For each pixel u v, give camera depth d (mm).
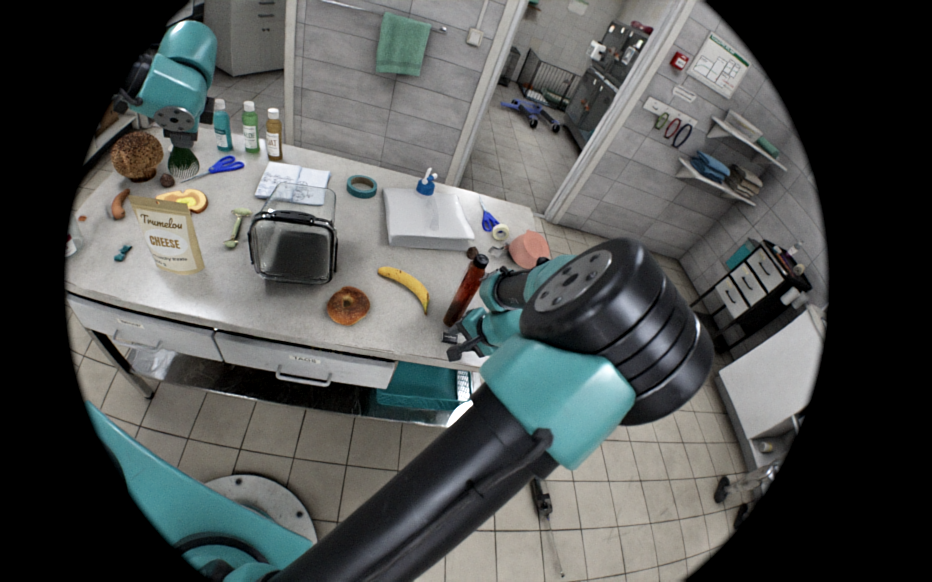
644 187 2575
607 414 199
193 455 1095
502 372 220
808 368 1483
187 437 1126
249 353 781
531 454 187
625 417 217
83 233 673
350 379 869
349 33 1827
